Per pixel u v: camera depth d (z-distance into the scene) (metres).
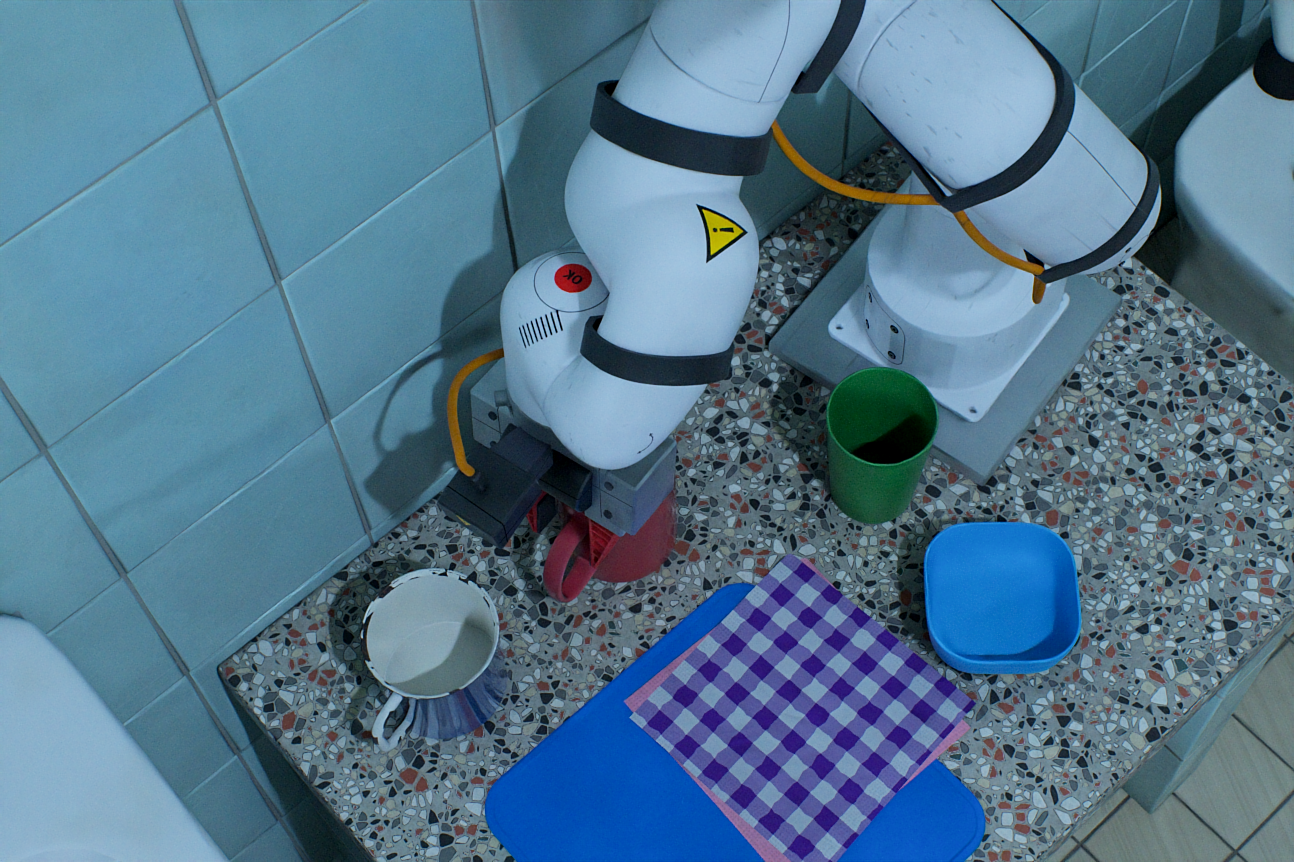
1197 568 1.281
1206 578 1.277
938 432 1.324
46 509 1.023
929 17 0.923
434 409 1.250
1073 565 1.236
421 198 1.077
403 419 1.230
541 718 1.245
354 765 1.234
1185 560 1.284
